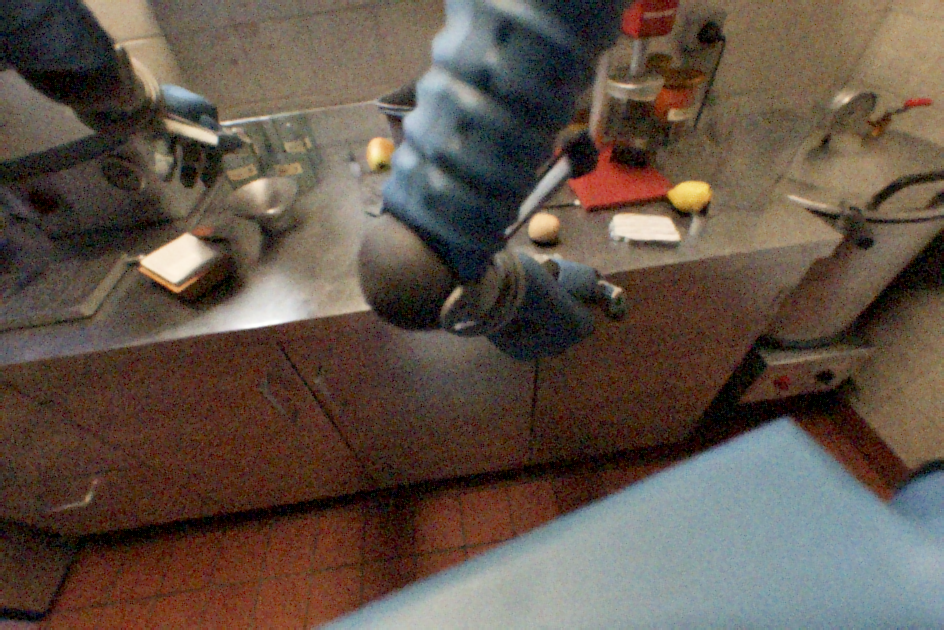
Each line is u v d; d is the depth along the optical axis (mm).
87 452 793
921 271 965
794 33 963
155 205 779
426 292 216
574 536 150
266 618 1048
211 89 903
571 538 149
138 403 696
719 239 608
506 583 141
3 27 250
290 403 753
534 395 855
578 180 745
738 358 830
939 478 154
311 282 632
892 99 971
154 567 1160
